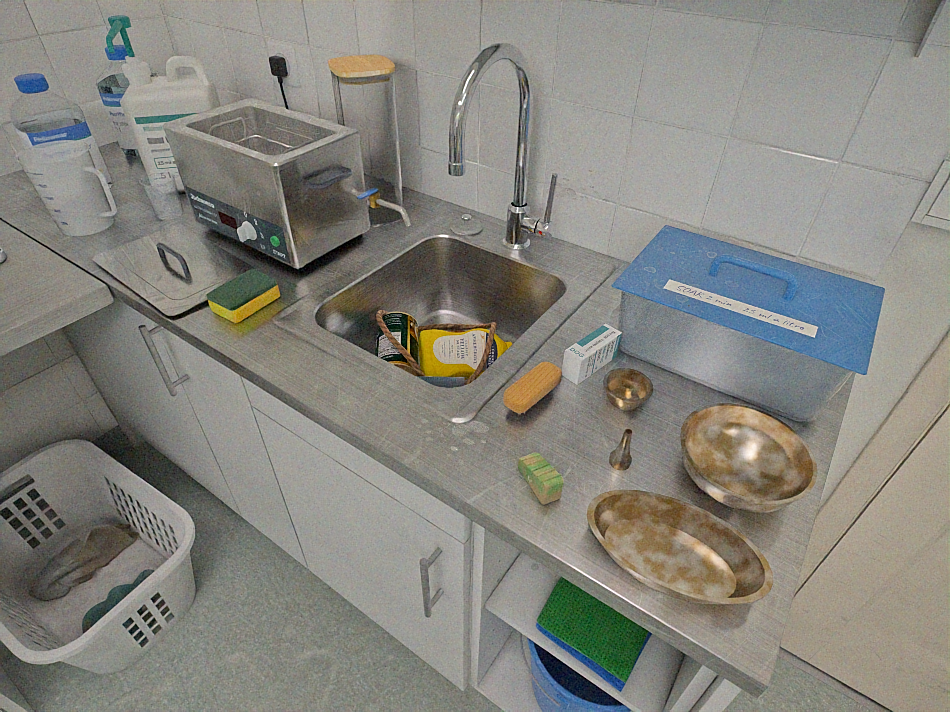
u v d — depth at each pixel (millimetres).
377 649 1377
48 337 1505
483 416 743
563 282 989
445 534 813
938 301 798
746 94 792
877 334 869
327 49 1197
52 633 1376
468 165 1141
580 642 862
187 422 1291
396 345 969
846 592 1178
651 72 849
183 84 1110
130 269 980
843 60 711
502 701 1144
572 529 617
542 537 609
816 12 702
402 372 801
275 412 942
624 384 784
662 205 950
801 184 812
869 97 716
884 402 919
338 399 762
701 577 575
